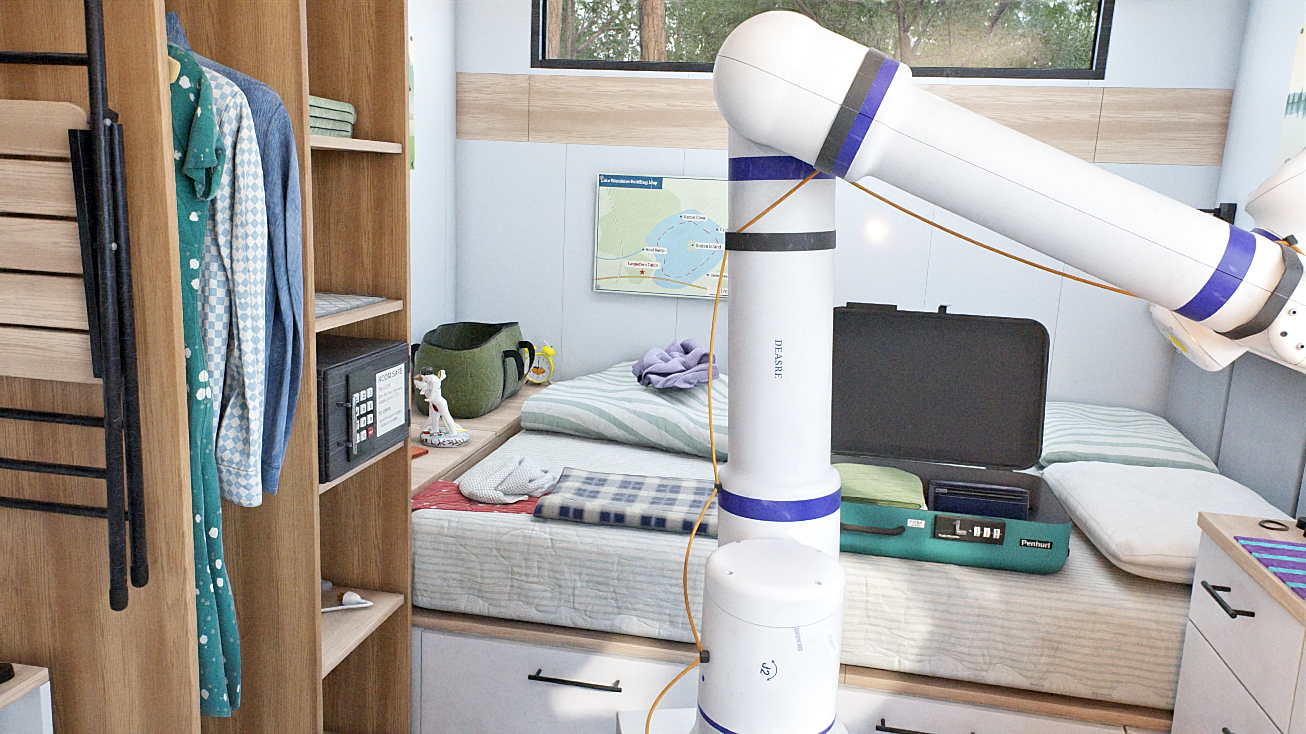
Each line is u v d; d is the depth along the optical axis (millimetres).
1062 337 3054
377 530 2004
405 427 1917
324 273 1922
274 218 1430
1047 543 1866
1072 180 942
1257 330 934
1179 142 2894
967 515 1886
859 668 1957
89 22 1123
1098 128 2929
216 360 1405
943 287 3096
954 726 1888
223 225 1364
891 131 955
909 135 955
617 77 3175
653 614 1989
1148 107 2893
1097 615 1820
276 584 1664
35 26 1203
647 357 2844
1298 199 1054
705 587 1072
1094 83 2908
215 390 1414
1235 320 947
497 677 2064
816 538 1182
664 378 2749
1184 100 2872
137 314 1249
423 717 2117
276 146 1424
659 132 3180
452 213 3338
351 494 2000
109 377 1189
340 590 2024
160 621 1328
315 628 1665
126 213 1189
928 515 1901
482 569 2045
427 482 2264
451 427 2546
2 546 1355
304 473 1615
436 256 3234
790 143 989
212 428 1372
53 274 1262
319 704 1699
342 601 1947
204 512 1387
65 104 1156
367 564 2023
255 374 1406
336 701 2098
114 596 1233
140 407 1274
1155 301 977
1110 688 1840
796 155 1008
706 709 1073
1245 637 1464
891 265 3114
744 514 1183
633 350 3331
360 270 1906
